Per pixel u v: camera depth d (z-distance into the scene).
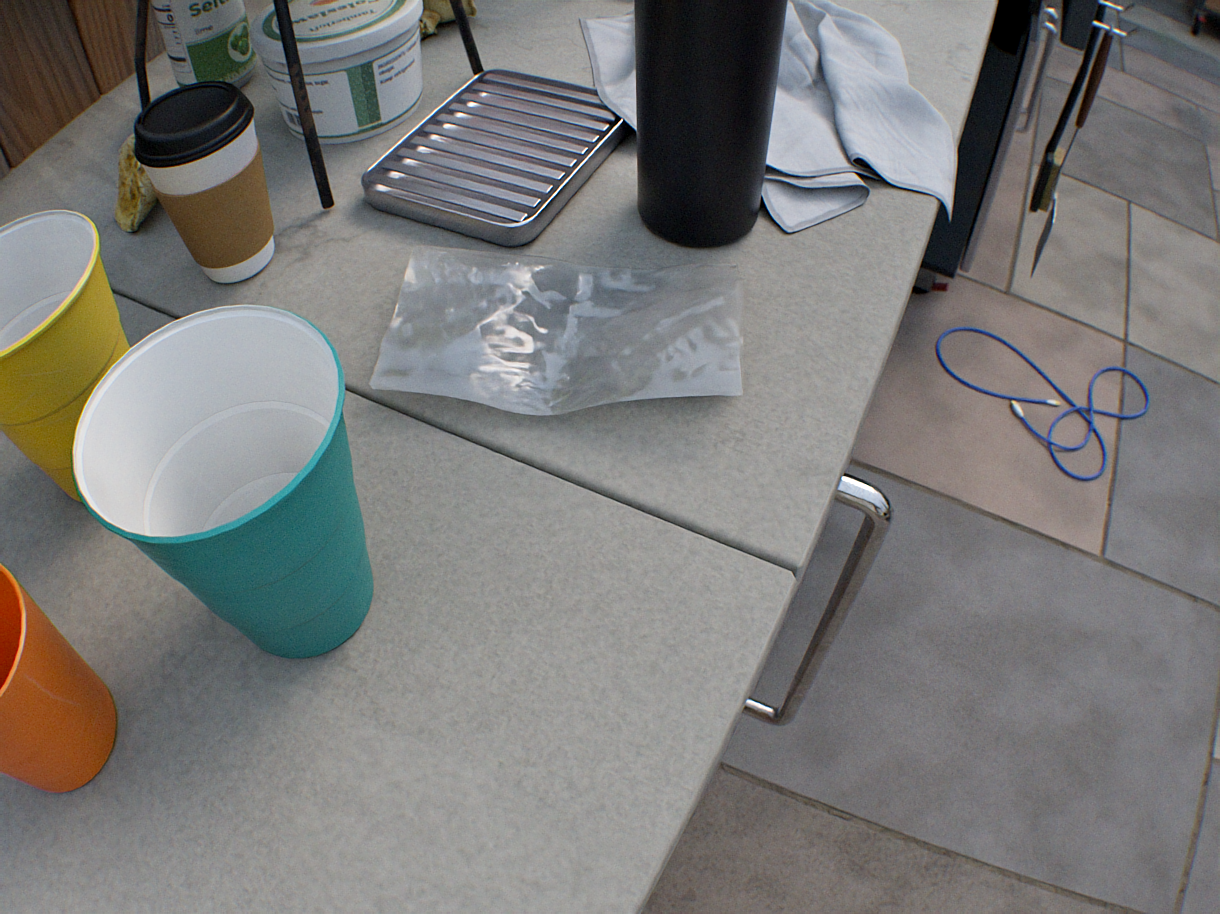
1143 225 1.920
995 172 1.415
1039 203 1.288
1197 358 1.645
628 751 0.312
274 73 0.507
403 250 0.478
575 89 0.549
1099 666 1.250
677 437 0.396
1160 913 0.991
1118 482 1.461
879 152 0.516
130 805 0.296
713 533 0.369
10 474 0.394
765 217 0.487
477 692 0.327
